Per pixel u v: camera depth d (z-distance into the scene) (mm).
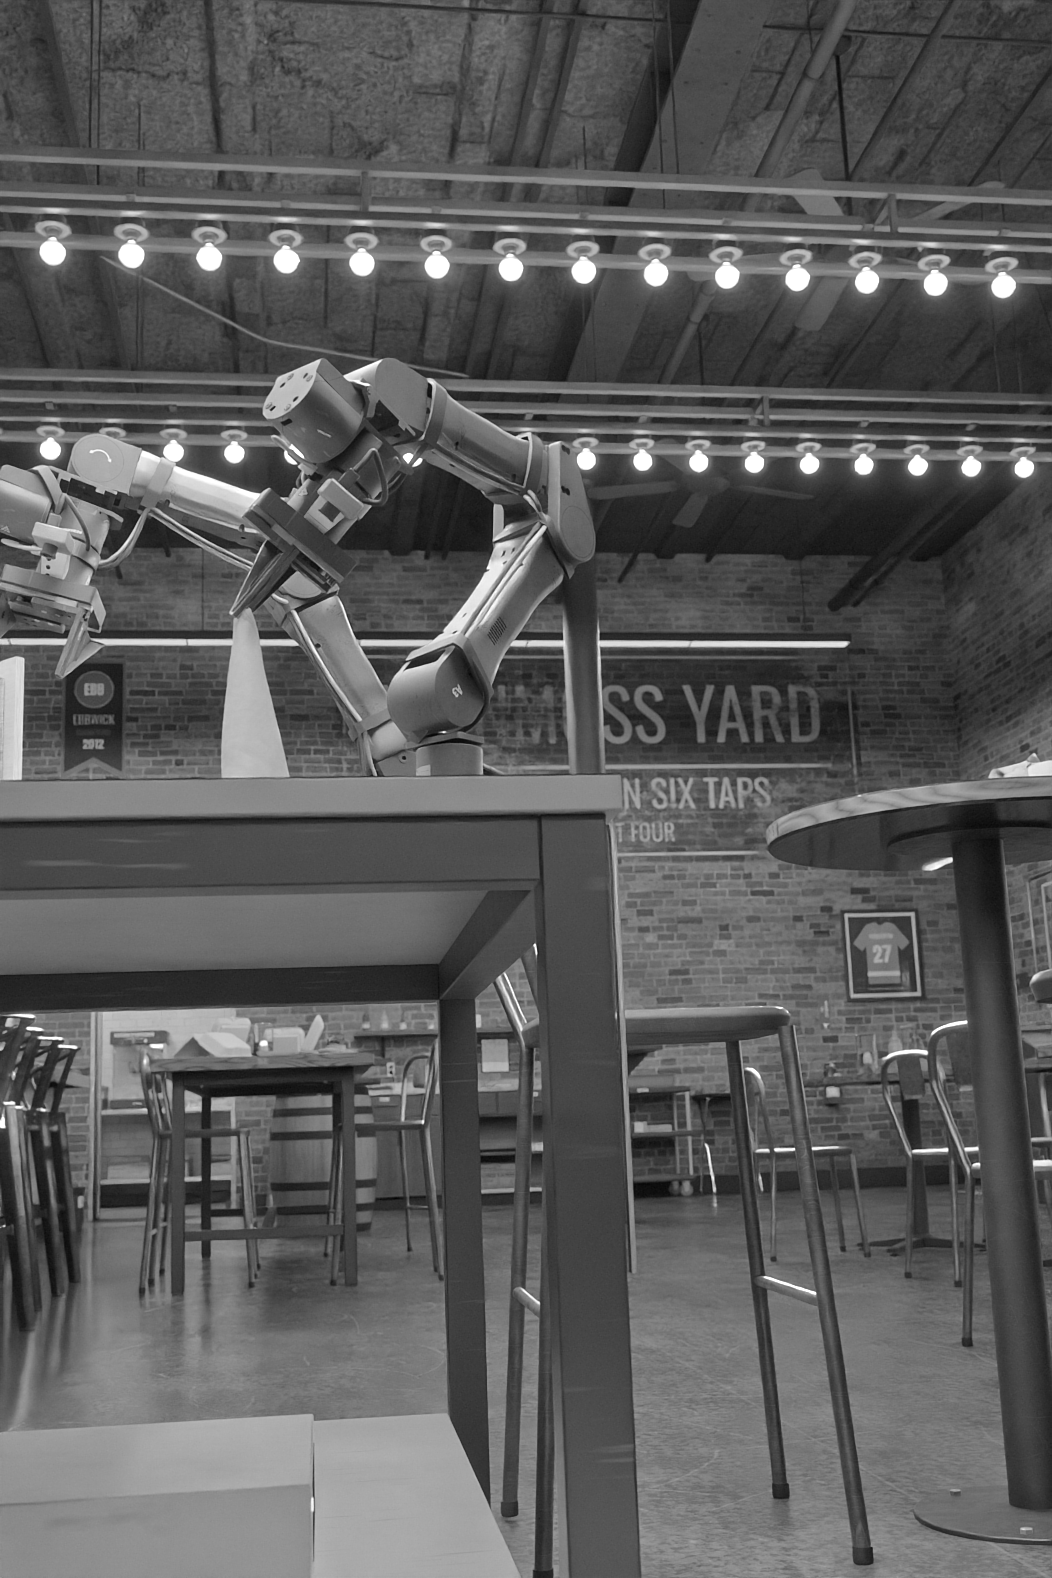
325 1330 5155
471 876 1163
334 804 1151
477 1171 2159
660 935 14293
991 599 14254
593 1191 1130
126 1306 6153
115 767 13908
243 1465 1317
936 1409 3379
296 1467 1301
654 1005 14164
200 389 11365
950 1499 2552
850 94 8359
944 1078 5805
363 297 10201
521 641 11766
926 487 13654
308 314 10385
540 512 1655
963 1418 3269
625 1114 1488
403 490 13146
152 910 1594
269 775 1353
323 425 1447
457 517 13922
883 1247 7535
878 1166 14152
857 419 8688
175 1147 6630
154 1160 6820
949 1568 2199
